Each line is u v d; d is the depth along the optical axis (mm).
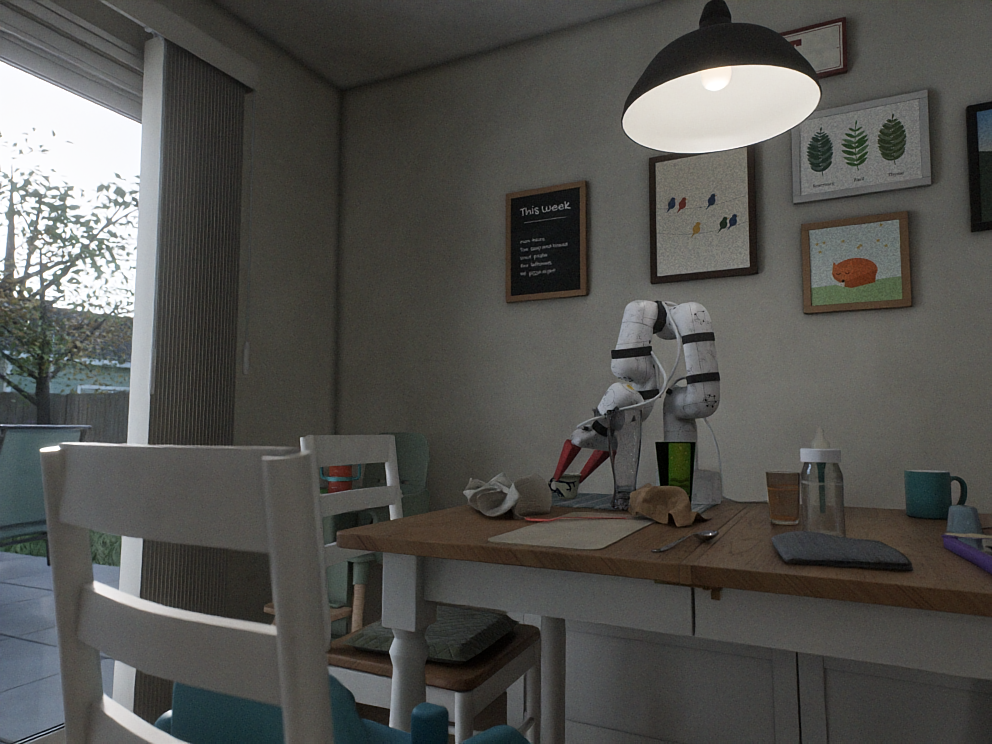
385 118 2896
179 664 550
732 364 2185
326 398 2850
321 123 2886
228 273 2253
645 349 1634
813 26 2137
